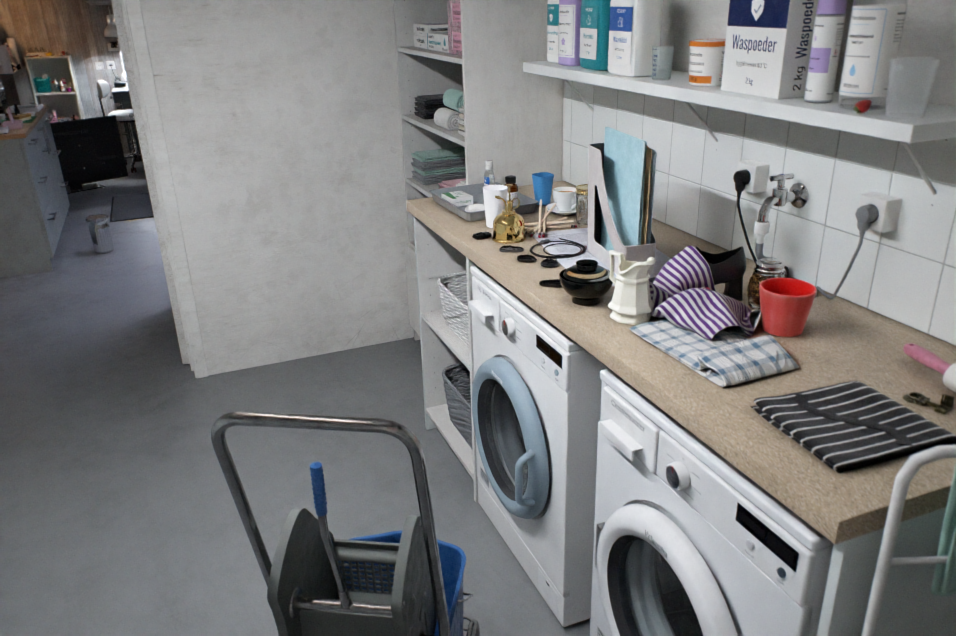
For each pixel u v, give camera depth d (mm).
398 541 1843
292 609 1367
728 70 1731
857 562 1089
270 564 1402
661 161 2306
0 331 4080
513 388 1997
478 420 2301
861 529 1065
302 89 3250
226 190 3280
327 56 3241
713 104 1729
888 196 1590
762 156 1915
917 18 1485
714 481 1308
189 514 2594
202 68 3081
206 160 3208
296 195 3397
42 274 4909
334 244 3541
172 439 3036
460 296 2801
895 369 1435
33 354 3804
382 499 2639
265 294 3503
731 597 1327
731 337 1559
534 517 2133
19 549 2457
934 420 1268
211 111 3149
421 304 2840
